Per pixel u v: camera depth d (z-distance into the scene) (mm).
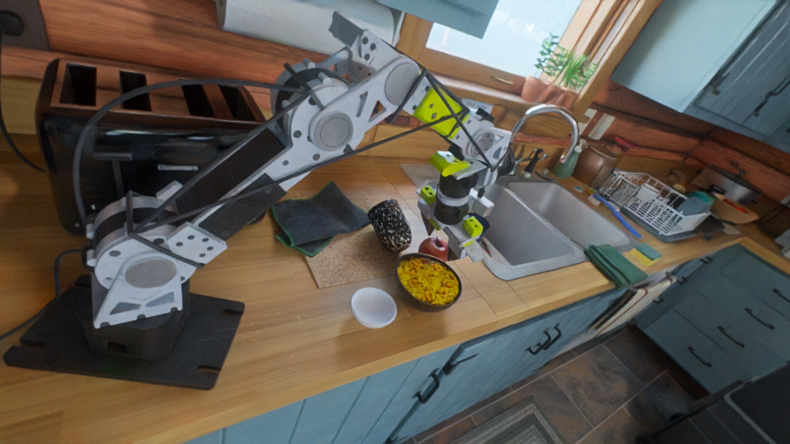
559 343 1389
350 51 366
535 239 1099
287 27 537
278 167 339
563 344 1460
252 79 786
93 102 581
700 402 1524
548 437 1532
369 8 593
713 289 1938
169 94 525
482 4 547
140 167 467
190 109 664
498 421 1509
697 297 2000
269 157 340
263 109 808
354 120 342
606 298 1207
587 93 1355
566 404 1716
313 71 330
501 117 1213
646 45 1276
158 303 367
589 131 1615
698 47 1156
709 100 1199
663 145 2144
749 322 1828
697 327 2010
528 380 1754
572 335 1410
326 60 360
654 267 1107
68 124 405
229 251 574
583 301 1112
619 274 919
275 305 523
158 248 319
